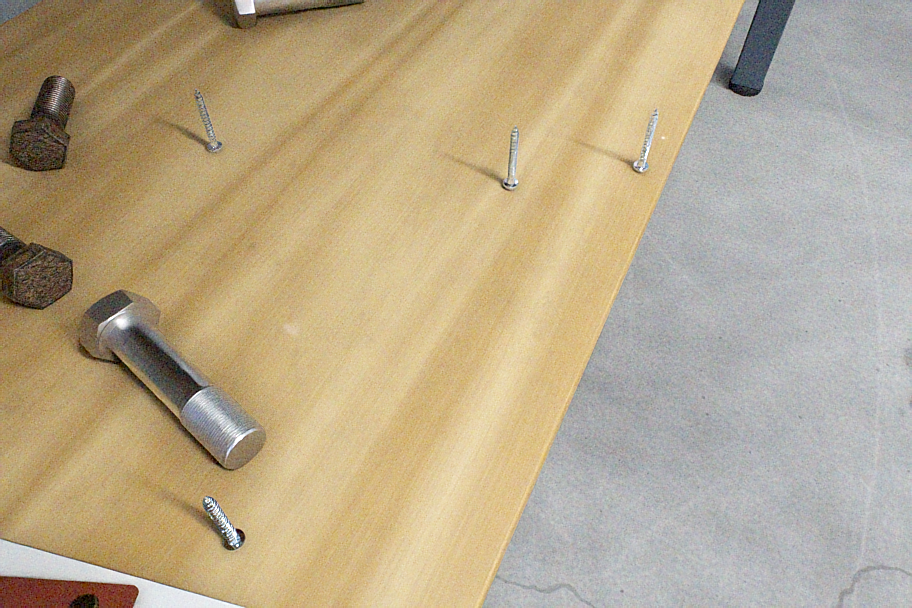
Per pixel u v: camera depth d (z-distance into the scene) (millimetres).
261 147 532
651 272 730
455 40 629
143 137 539
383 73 596
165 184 505
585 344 415
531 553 543
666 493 575
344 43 626
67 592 311
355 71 597
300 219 482
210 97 573
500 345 414
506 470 363
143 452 369
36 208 488
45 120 495
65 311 430
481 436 376
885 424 616
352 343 415
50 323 424
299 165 518
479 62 607
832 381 645
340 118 555
